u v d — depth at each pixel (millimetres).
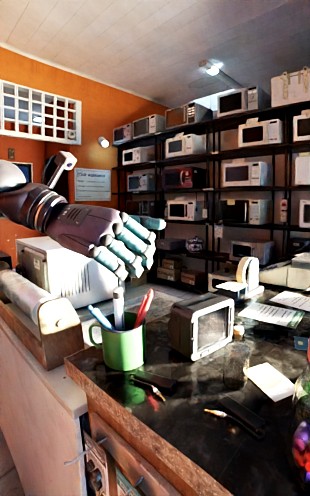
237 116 2905
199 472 250
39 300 675
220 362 449
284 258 1318
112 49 3322
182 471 269
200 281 3830
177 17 2711
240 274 783
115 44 3208
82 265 1008
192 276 3764
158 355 473
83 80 4002
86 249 306
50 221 332
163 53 3462
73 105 4058
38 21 2715
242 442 278
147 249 341
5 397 1000
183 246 4116
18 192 317
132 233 346
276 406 333
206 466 250
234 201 3063
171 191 3680
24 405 779
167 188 3736
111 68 3847
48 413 608
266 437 283
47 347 611
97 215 328
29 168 4642
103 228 316
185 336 450
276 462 252
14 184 332
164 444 285
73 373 436
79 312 995
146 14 2658
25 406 772
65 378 591
